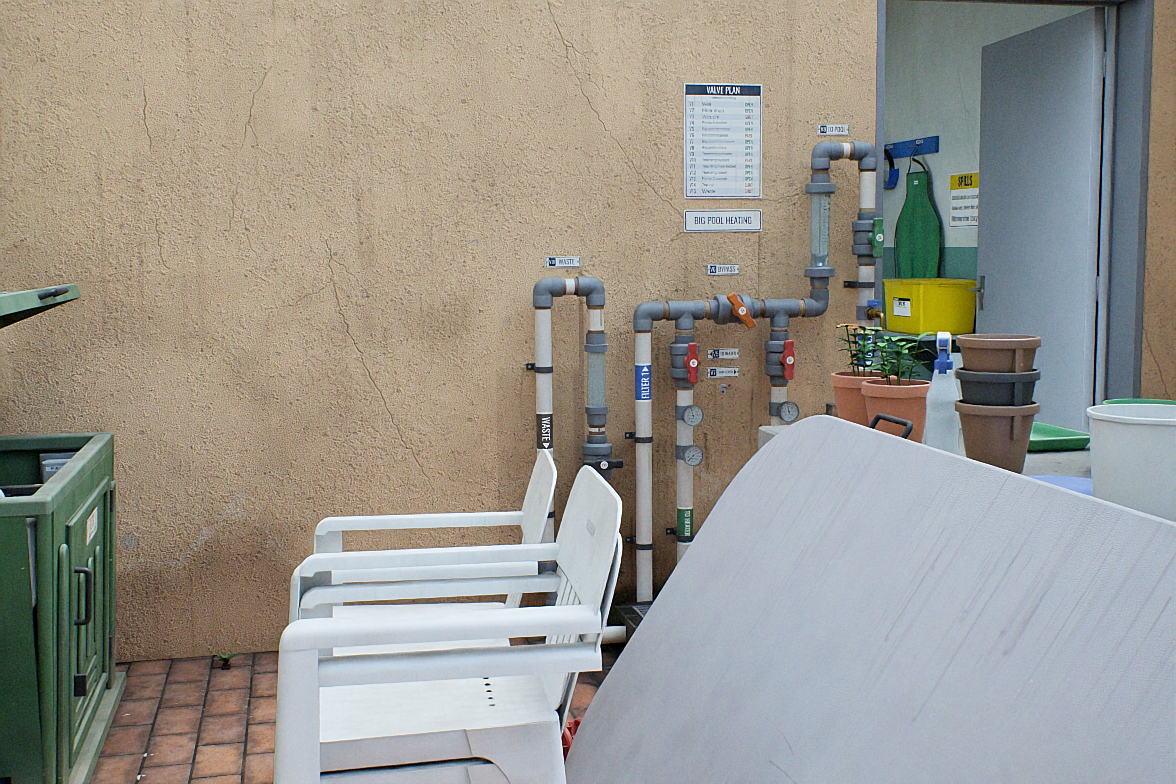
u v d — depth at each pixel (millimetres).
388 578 2565
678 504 4181
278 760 1943
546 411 4036
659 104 4137
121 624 3938
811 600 2360
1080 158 4808
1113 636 1645
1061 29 4923
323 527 2986
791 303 4175
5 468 3609
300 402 3987
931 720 1866
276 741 1947
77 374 3837
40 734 2757
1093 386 5268
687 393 4131
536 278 4108
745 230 4239
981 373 2376
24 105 3731
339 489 4040
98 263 3819
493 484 4146
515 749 2076
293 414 3986
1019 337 2470
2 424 3806
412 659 1975
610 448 4087
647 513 4143
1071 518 1850
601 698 2930
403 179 3986
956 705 1837
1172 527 1664
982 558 1980
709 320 4247
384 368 4032
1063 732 1626
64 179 3775
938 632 1971
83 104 3765
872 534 2305
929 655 1958
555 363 4149
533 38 4029
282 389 3971
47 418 3832
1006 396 2376
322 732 2049
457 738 2063
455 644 2694
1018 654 1783
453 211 4029
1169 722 1490
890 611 2116
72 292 3488
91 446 3394
